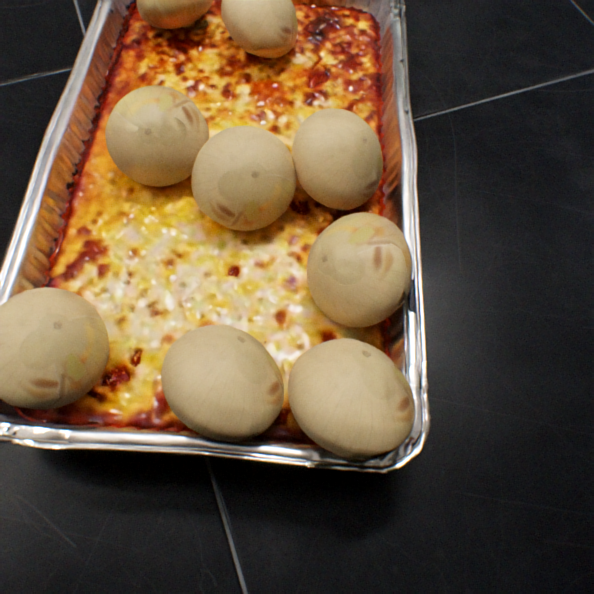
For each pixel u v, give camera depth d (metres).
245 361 0.372
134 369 0.435
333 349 0.376
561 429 0.460
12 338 0.378
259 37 0.555
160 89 0.488
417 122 0.625
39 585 0.402
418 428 0.388
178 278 0.474
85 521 0.423
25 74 0.656
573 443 0.454
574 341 0.498
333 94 0.584
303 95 0.580
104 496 0.431
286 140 0.552
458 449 0.451
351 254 0.405
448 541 0.418
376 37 0.628
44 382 0.379
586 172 0.593
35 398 0.379
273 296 0.467
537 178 0.588
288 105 0.573
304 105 0.576
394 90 0.550
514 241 0.549
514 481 0.440
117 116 0.481
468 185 0.583
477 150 0.606
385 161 0.538
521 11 0.722
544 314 0.511
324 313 0.435
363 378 0.358
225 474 0.440
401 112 0.531
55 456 0.445
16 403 0.380
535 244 0.548
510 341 0.497
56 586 0.401
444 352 0.492
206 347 0.372
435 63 0.672
